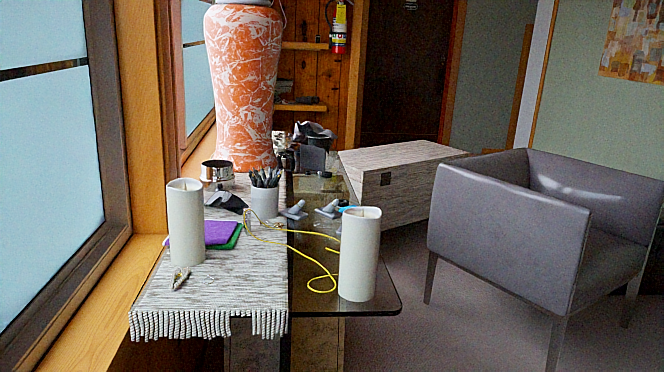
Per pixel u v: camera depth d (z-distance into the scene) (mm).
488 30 4956
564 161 2288
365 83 5106
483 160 2228
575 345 2071
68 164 992
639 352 2046
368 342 2021
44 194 893
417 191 2828
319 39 3485
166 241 1094
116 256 1146
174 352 1390
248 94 1614
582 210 1631
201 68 2378
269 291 939
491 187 1907
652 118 2709
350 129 3809
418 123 5299
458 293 2440
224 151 1692
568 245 1682
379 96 5164
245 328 1678
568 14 3525
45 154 894
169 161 1239
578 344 2079
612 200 2083
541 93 3860
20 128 807
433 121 5308
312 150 1747
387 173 2626
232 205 1290
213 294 917
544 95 3829
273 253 1098
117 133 1166
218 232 1153
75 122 1022
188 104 2066
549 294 1768
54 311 871
